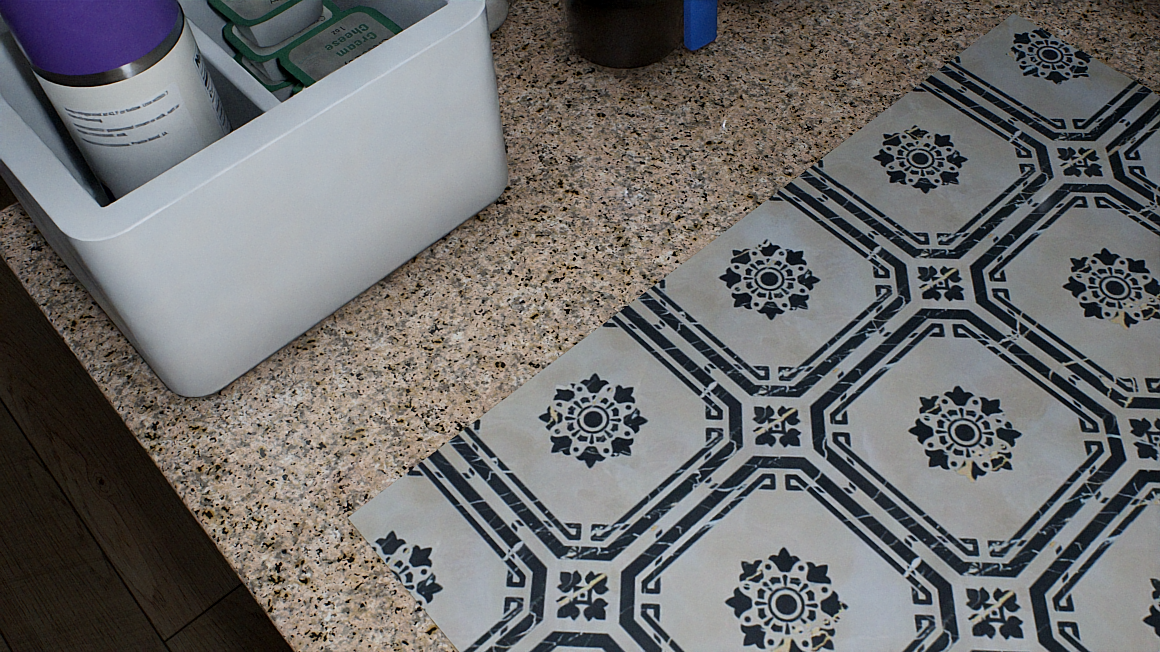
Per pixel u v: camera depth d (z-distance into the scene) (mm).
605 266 581
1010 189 602
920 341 546
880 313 557
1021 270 569
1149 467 502
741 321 557
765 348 547
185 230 458
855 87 653
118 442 1575
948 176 609
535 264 584
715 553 485
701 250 584
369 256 556
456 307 569
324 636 470
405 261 582
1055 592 470
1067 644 457
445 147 545
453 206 581
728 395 532
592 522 496
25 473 1551
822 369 539
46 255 599
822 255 579
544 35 689
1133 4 687
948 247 580
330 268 540
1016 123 630
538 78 667
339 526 500
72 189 449
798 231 589
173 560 1467
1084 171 607
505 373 544
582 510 499
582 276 578
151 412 538
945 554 481
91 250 440
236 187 463
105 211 442
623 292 571
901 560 480
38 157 461
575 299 569
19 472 1552
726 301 564
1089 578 473
